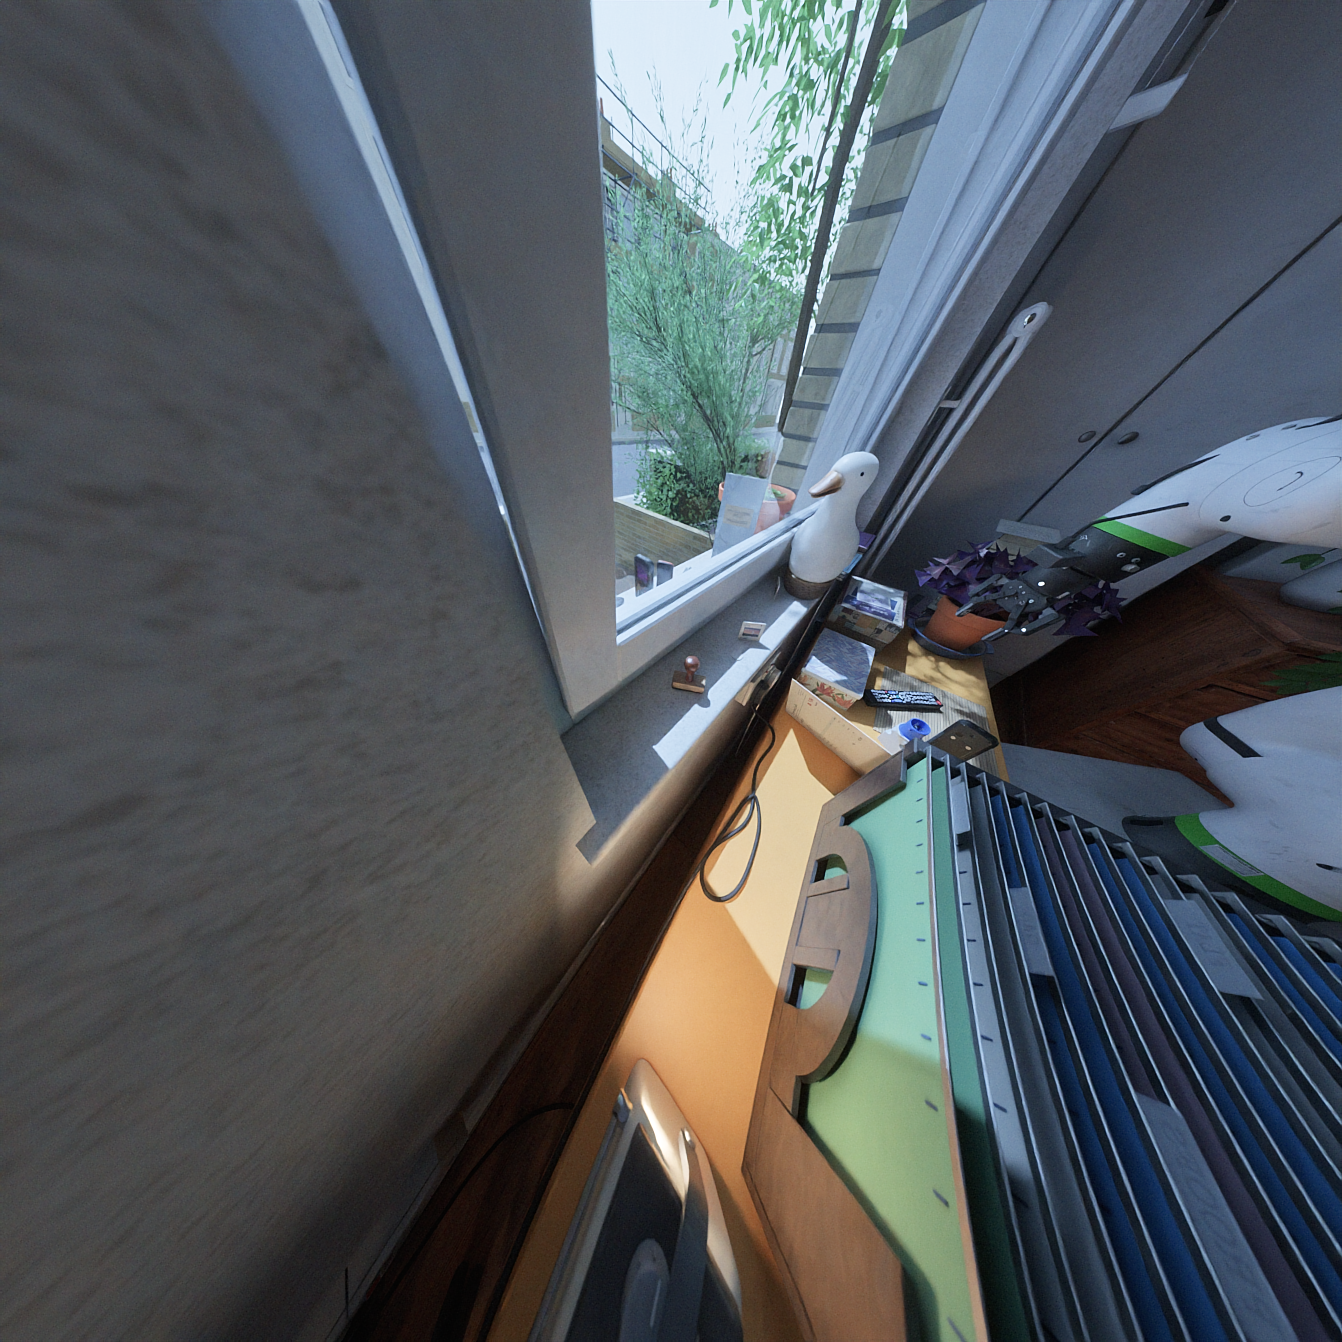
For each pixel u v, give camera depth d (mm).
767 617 687
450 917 196
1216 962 233
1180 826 617
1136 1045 206
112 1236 134
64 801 67
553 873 308
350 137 121
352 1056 190
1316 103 855
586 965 779
